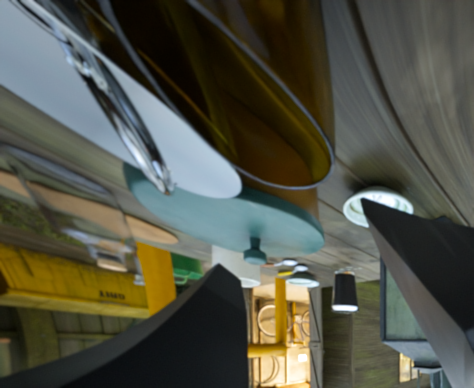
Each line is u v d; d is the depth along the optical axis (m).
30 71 0.178
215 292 0.085
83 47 0.157
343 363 3.479
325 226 0.456
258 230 0.288
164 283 1.260
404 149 0.272
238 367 0.087
